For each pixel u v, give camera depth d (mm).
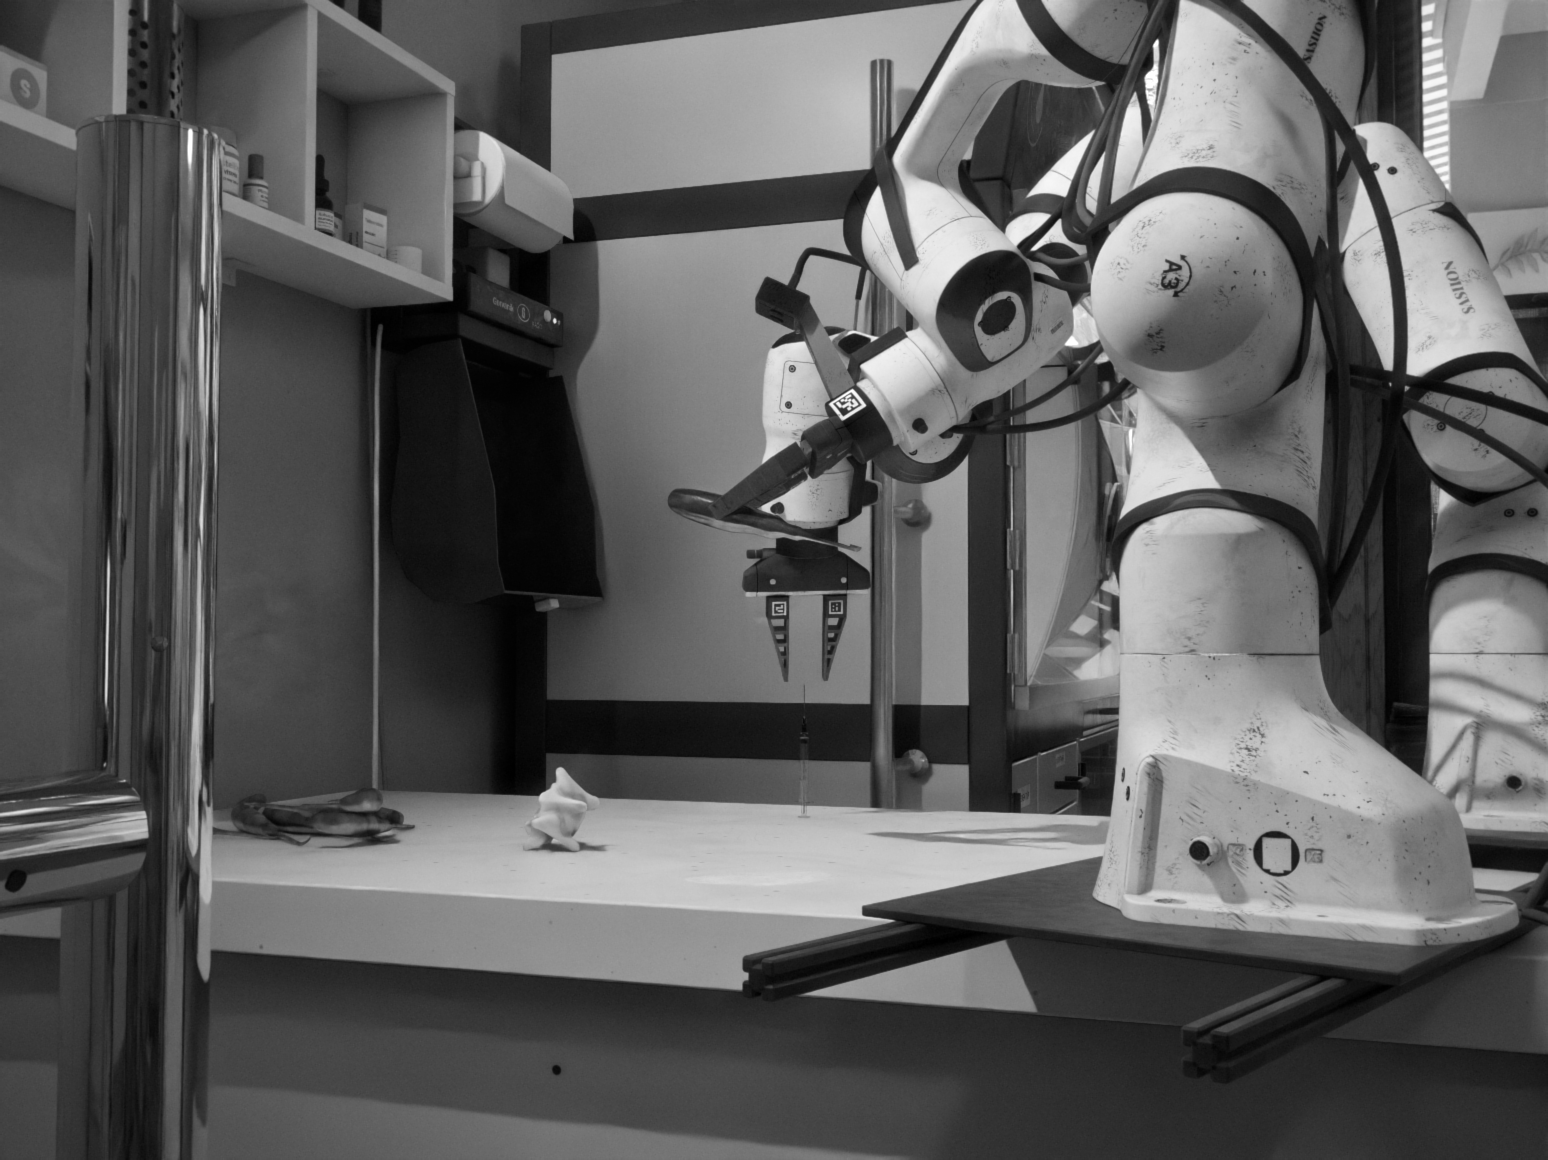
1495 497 1369
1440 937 784
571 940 1089
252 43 1744
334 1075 1182
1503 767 1309
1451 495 1373
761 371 2222
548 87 2345
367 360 2053
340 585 2015
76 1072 639
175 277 656
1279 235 835
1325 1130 956
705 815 1641
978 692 2101
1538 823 1275
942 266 1245
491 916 1110
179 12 1558
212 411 672
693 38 2276
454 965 1118
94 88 1451
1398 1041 917
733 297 2240
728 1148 1079
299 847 1370
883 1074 1046
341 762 2013
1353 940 794
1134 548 910
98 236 651
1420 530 3300
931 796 2120
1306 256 852
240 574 1830
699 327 2255
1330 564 913
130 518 645
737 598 2221
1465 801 1318
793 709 2185
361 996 1177
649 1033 1101
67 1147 640
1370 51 903
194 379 661
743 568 2220
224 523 1805
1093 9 1100
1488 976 903
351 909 1147
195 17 1759
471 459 2004
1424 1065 940
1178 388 857
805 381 1493
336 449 2010
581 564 2265
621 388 2291
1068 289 1247
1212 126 873
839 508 1532
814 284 2202
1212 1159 977
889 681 2071
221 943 1182
